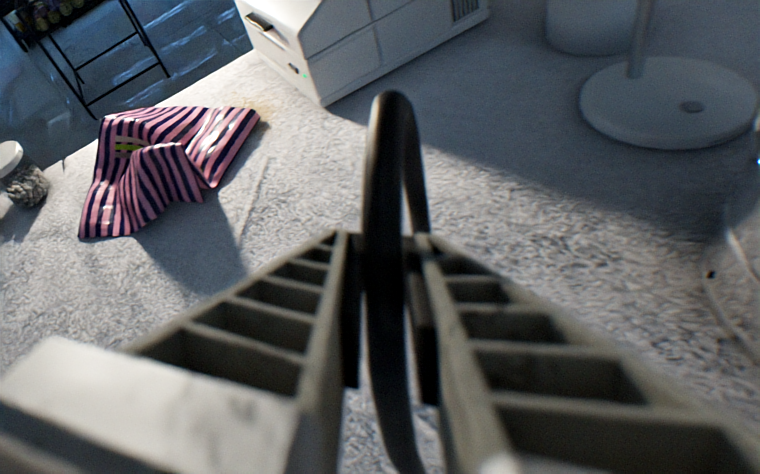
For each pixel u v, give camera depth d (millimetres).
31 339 582
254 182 569
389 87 558
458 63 527
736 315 249
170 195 616
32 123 2680
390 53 550
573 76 438
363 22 520
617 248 328
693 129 334
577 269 333
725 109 330
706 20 400
